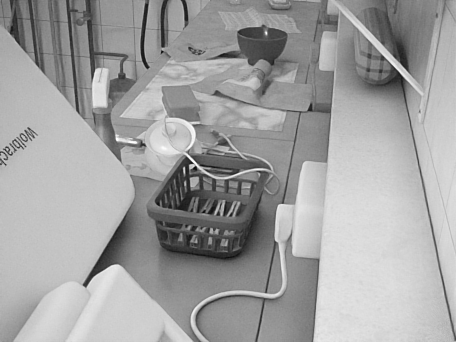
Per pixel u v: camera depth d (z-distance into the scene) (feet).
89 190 2.034
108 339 1.519
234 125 5.090
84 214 1.954
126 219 3.788
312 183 2.944
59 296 1.532
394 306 1.889
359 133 3.001
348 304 1.886
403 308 1.883
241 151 4.683
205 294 3.207
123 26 9.649
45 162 1.921
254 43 6.186
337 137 2.948
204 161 3.939
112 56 9.890
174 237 3.620
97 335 1.495
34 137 1.933
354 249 2.143
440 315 1.863
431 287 1.979
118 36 9.730
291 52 6.918
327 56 5.184
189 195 3.983
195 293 3.210
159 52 9.774
